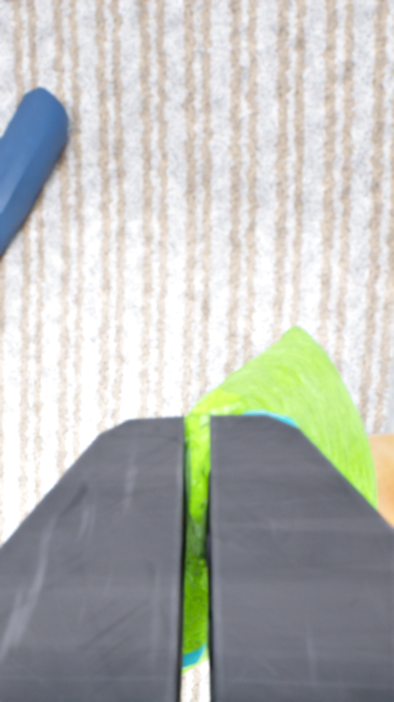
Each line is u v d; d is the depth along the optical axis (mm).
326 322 338
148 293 351
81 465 94
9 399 372
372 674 63
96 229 352
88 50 340
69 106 346
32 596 74
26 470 376
